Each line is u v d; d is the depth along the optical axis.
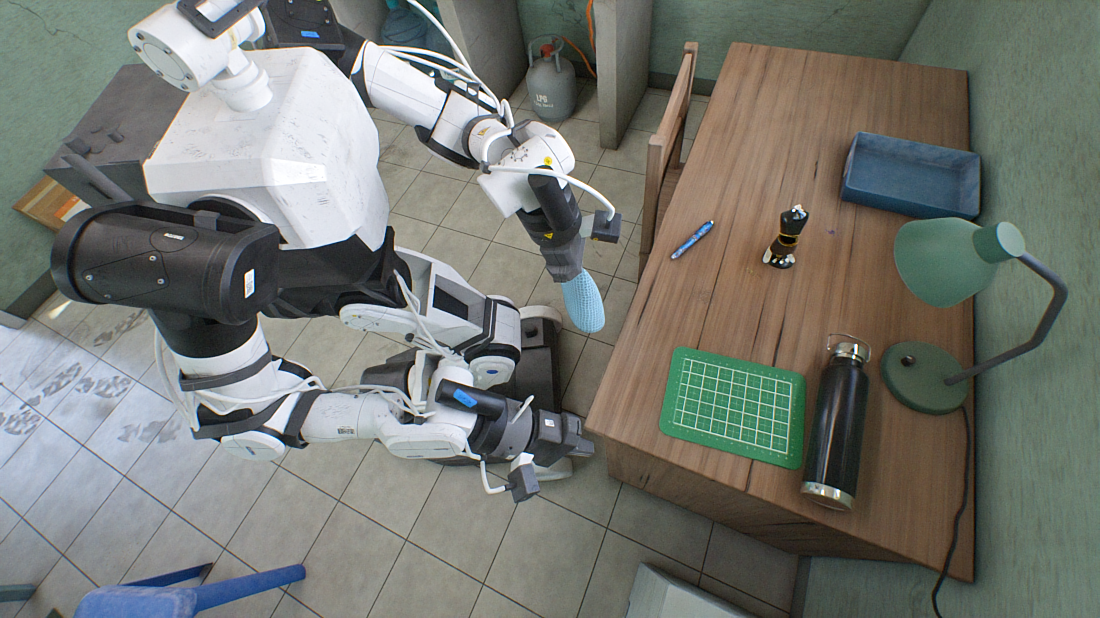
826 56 1.229
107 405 1.847
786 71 1.218
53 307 2.186
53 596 1.480
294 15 0.604
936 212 0.889
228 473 1.625
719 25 2.007
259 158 0.460
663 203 1.428
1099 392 0.532
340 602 1.365
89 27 2.073
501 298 1.123
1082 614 0.469
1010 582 0.571
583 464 1.480
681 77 1.093
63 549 1.559
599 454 1.490
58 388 1.926
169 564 1.487
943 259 0.534
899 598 0.780
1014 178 0.828
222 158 0.461
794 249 0.871
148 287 0.394
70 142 0.462
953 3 1.394
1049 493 0.557
